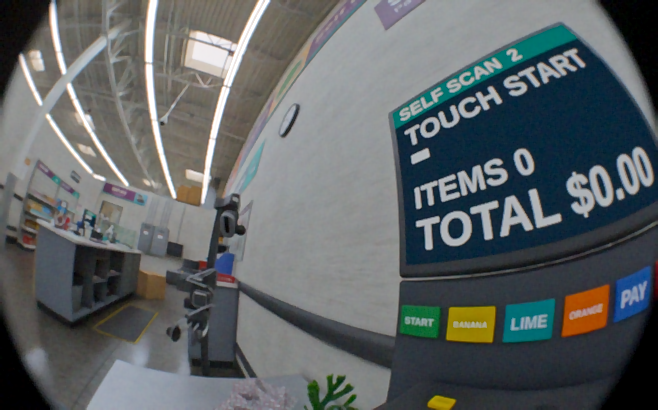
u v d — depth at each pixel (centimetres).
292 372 64.5
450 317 17.2
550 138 10.7
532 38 9.6
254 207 185.4
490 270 15.1
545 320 8.2
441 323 18.1
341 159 76.6
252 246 156.8
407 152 28.6
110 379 14.0
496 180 16.4
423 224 23.5
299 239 88.5
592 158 6.0
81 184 263.7
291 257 90.7
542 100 11.0
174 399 22.9
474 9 30.2
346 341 45.1
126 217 443.4
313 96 131.3
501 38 24.9
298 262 83.8
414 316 21.0
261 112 454.0
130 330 118.0
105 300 125.0
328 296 61.2
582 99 5.8
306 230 85.1
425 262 21.8
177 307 282.4
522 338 9.5
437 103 25.0
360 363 41.8
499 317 12.8
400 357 20.4
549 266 10.0
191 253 566.4
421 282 22.4
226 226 83.0
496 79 16.4
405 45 58.6
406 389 17.3
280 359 75.2
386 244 48.3
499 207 15.6
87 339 52.5
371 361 37.7
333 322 53.4
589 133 6.0
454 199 20.6
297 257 85.7
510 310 11.9
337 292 58.3
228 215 74.1
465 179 19.8
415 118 28.4
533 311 9.7
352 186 66.4
